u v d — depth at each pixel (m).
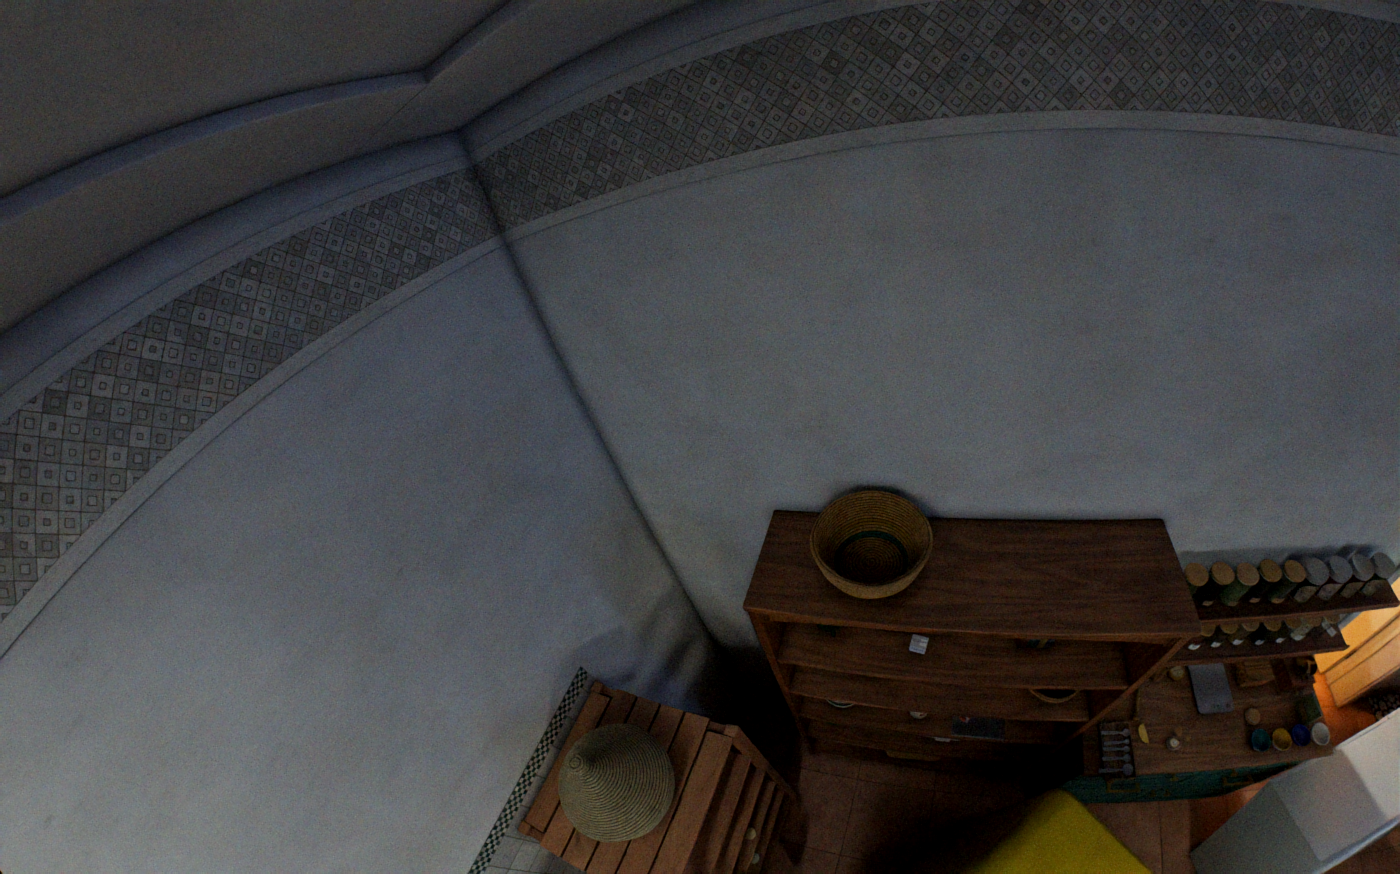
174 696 0.337
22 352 0.194
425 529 0.806
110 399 0.307
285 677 0.508
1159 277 0.529
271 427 0.537
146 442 0.355
